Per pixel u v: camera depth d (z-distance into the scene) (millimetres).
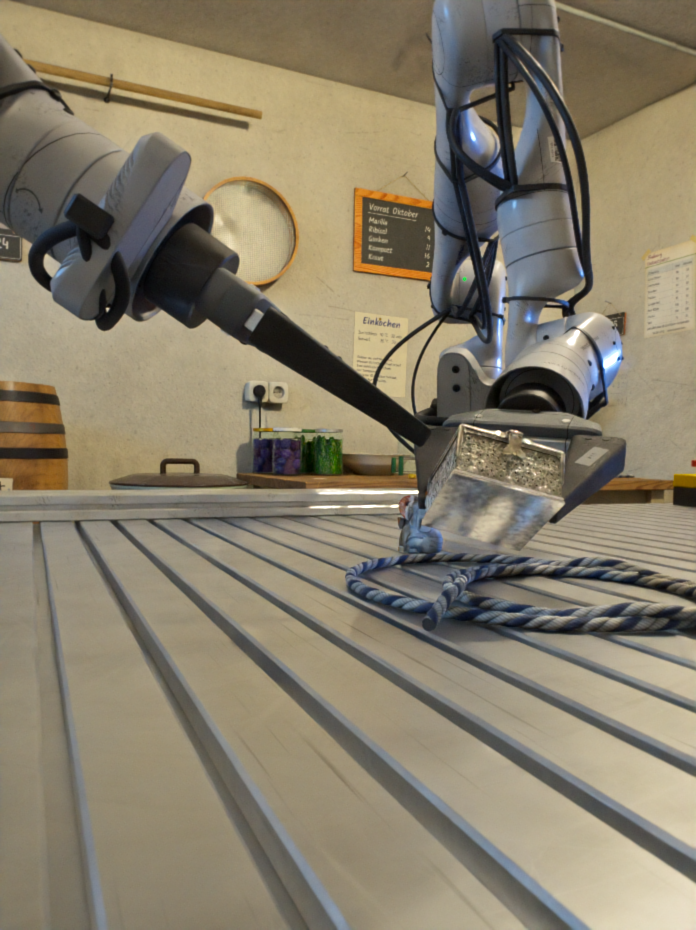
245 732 227
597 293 2812
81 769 199
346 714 244
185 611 391
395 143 2568
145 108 2208
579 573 515
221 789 215
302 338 351
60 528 764
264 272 2381
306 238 2439
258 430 2258
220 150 2308
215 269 373
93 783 191
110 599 418
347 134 2490
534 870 155
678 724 240
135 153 324
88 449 2169
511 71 688
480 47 663
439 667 298
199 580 482
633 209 2655
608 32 2148
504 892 158
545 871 155
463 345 1049
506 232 684
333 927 139
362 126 2512
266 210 2316
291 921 155
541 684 279
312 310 2456
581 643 340
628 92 2503
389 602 408
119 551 607
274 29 2162
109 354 2186
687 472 2442
